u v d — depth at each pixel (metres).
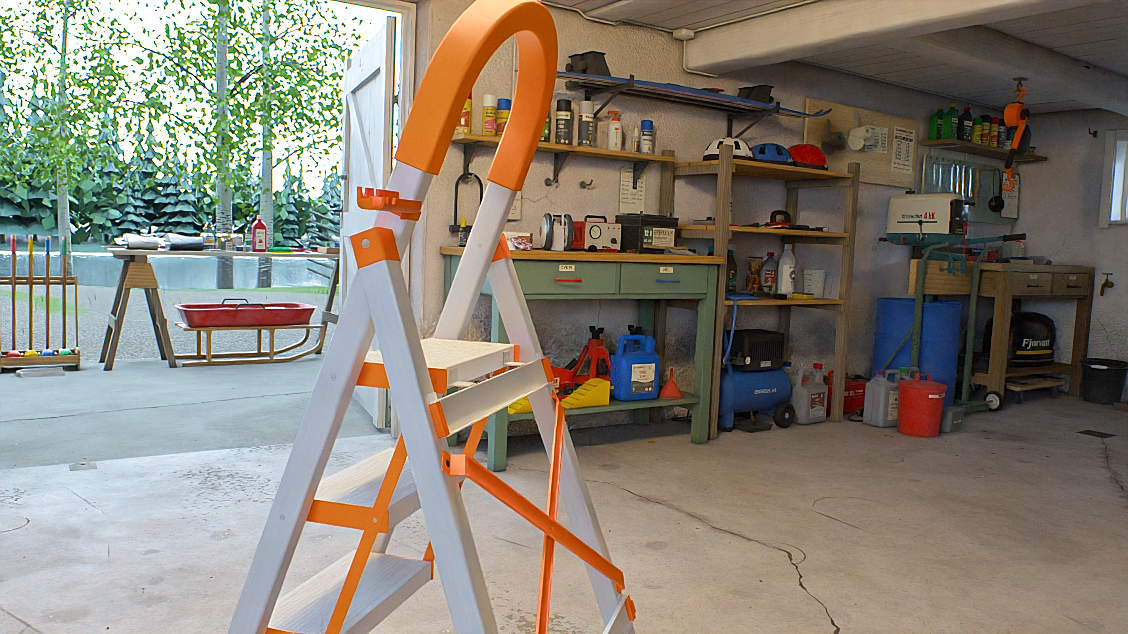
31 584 2.011
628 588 2.169
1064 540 2.639
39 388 4.384
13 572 2.074
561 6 3.668
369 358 1.249
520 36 1.315
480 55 1.125
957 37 3.562
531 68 1.377
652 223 3.834
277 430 3.710
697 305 3.981
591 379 3.545
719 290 3.805
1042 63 3.974
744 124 4.399
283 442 3.507
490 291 3.198
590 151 3.666
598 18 3.792
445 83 1.108
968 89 5.098
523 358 1.543
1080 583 2.285
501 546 2.430
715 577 2.261
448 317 1.521
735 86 4.336
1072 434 4.276
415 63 3.508
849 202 4.275
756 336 4.057
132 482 2.863
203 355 5.630
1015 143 3.962
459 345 1.439
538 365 1.527
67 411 3.884
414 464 1.084
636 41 3.959
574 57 3.711
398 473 1.205
